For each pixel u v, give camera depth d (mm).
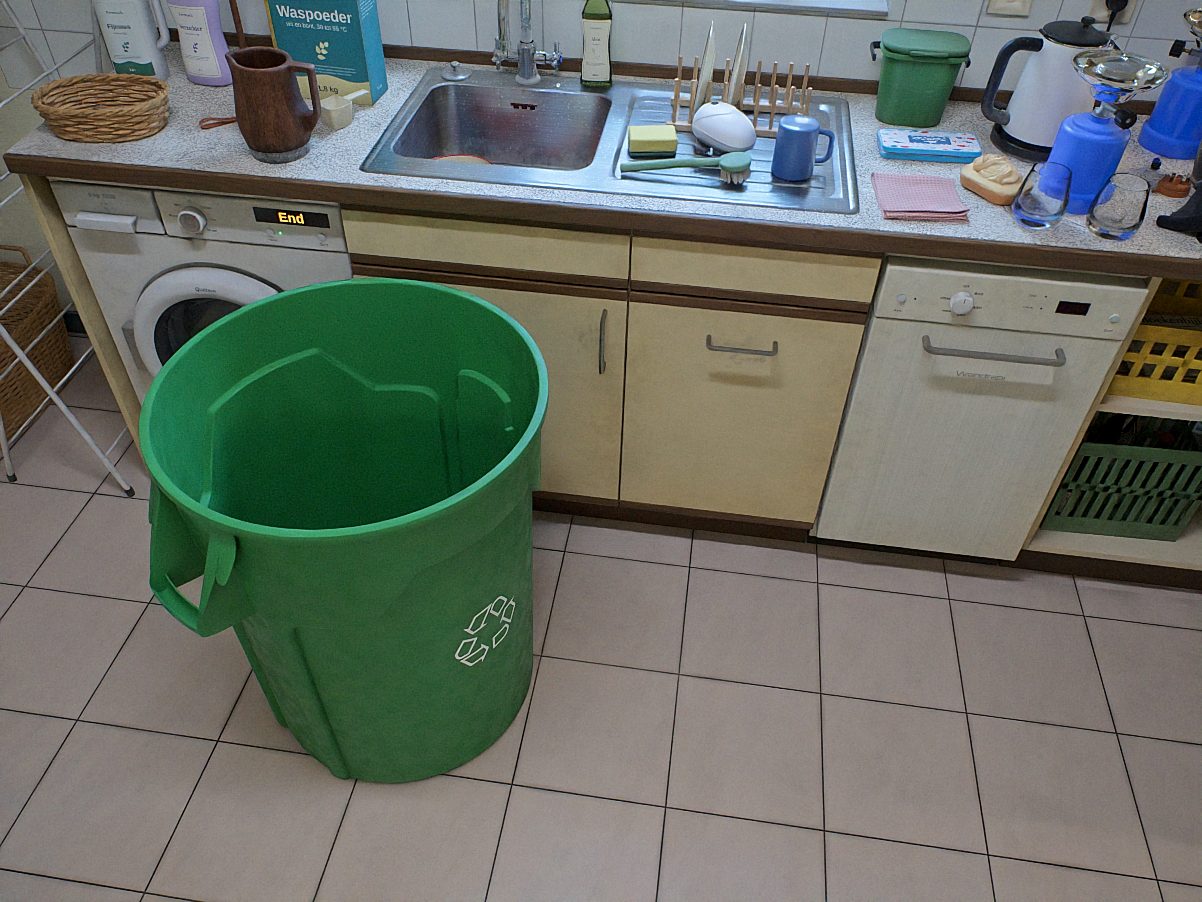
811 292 1749
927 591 2207
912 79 1860
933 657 2074
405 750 1743
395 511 2069
